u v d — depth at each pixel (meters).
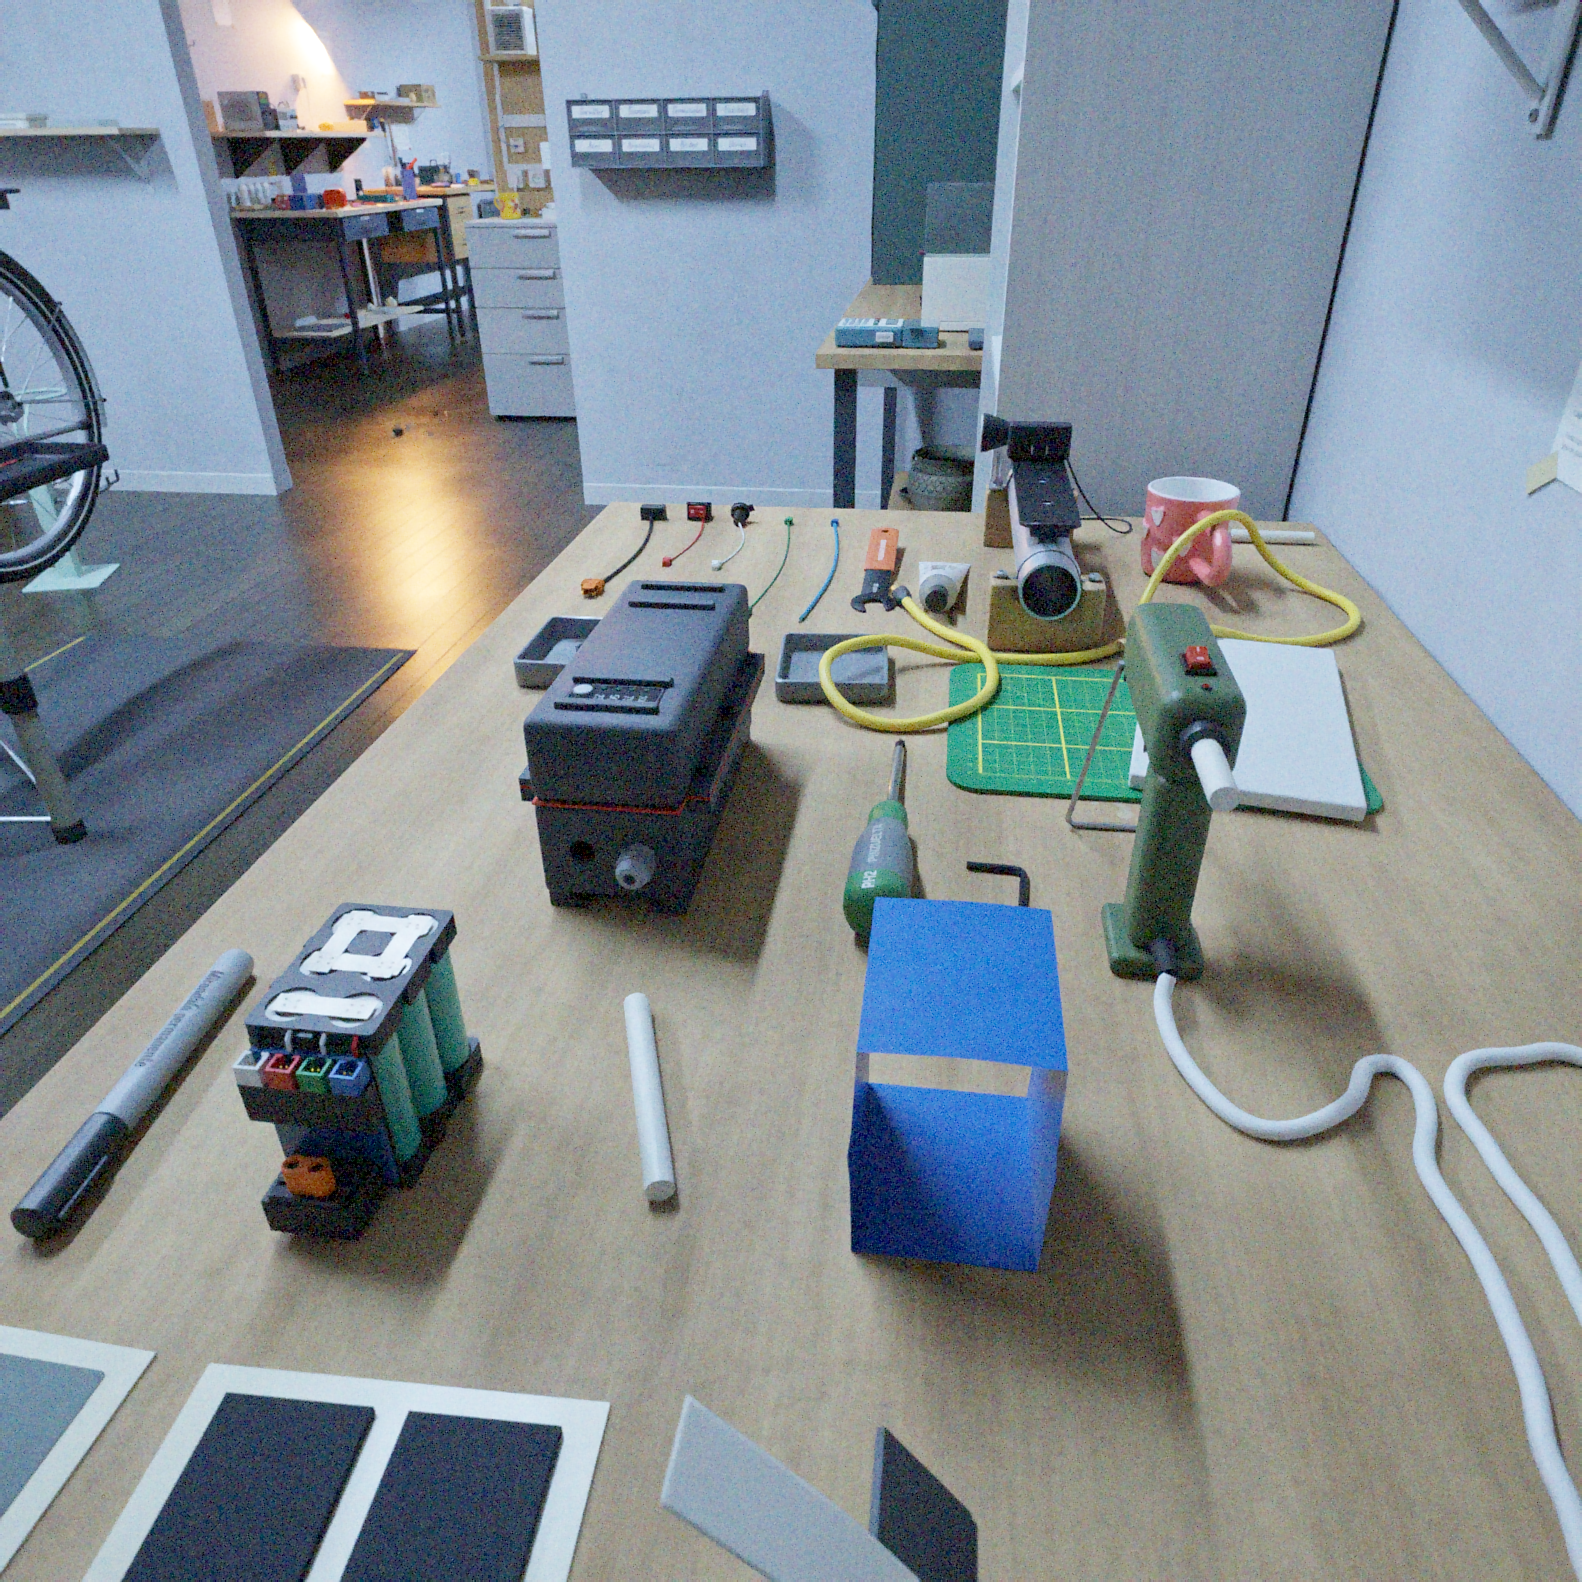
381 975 0.385
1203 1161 0.404
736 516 1.070
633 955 0.509
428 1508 0.300
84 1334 0.349
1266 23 0.962
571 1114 0.426
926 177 2.718
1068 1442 0.317
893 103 2.651
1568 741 0.625
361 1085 0.358
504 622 0.866
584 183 3.367
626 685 0.520
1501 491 0.719
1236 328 1.084
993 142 2.662
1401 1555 0.291
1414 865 0.565
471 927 0.529
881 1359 0.339
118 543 3.535
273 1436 0.317
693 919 0.533
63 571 3.213
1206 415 1.127
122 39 3.346
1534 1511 0.300
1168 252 1.059
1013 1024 0.335
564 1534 0.297
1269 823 0.601
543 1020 0.472
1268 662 0.752
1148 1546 0.294
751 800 0.628
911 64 2.607
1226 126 1.003
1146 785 0.472
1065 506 0.827
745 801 0.627
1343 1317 0.350
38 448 1.983
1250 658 0.758
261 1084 0.360
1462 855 0.573
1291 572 0.902
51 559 2.359
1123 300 1.085
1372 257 0.970
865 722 0.698
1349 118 0.988
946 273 2.086
